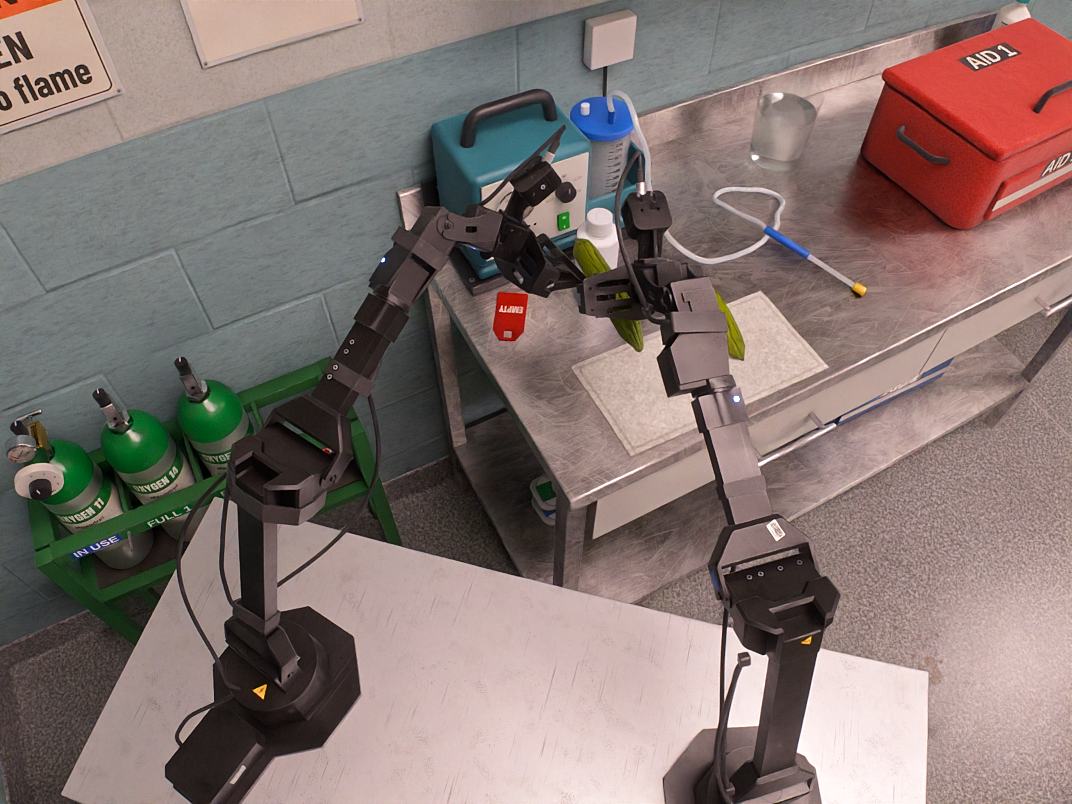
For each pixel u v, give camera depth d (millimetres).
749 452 779
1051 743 1693
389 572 1182
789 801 891
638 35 1339
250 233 1265
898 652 1835
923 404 1990
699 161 1509
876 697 1064
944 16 1682
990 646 1836
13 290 1126
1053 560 1964
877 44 1626
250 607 919
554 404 1176
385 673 1092
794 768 840
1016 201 1390
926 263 1348
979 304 1295
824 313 1279
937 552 1987
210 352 1410
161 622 1133
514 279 928
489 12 1175
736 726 1046
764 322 1265
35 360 1235
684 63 1436
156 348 1342
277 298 1394
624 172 838
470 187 1155
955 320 1292
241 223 1245
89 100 979
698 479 1272
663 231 876
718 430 780
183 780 954
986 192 1323
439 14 1139
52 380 1280
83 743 1712
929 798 1637
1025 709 1743
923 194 1423
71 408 1344
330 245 1364
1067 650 1822
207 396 1322
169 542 1537
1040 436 2192
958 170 1332
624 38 1289
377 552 1202
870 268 1340
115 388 1362
